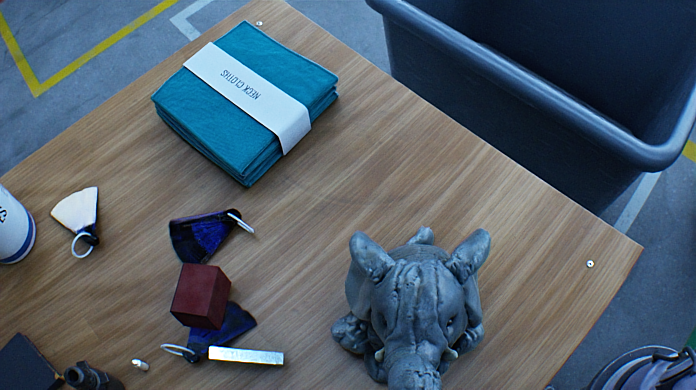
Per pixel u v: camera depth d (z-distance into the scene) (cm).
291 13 101.2
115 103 87.9
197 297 58.2
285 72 83.6
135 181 77.0
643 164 89.8
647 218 147.0
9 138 181.9
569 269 63.1
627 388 42.1
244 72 83.8
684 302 122.9
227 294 62.8
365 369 56.1
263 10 102.2
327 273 66.3
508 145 127.1
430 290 44.1
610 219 149.2
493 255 66.2
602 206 114.5
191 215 73.0
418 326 41.9
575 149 108.3
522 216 70.0
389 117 83.9
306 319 61.5
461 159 77.7
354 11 222.5
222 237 69.2
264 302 63.4
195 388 54.0
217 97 80.9
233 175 75.5
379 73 90.2
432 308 42.8
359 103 86.2
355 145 80.7
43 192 74.9
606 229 66.5
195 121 78.2
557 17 158.7
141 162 79.5
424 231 67.1
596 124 96.0
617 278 60.8
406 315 42.6
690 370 33.2
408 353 39.6
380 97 86.8
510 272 64.1
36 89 199.5
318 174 77.4
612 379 47.1
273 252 68.7
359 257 50.0
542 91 102.8
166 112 80.4
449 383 53.7
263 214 73.0
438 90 135.4
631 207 150.9
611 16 143.9
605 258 63.3
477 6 177.6
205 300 57.8
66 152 80.6
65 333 58.1
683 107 97.7
